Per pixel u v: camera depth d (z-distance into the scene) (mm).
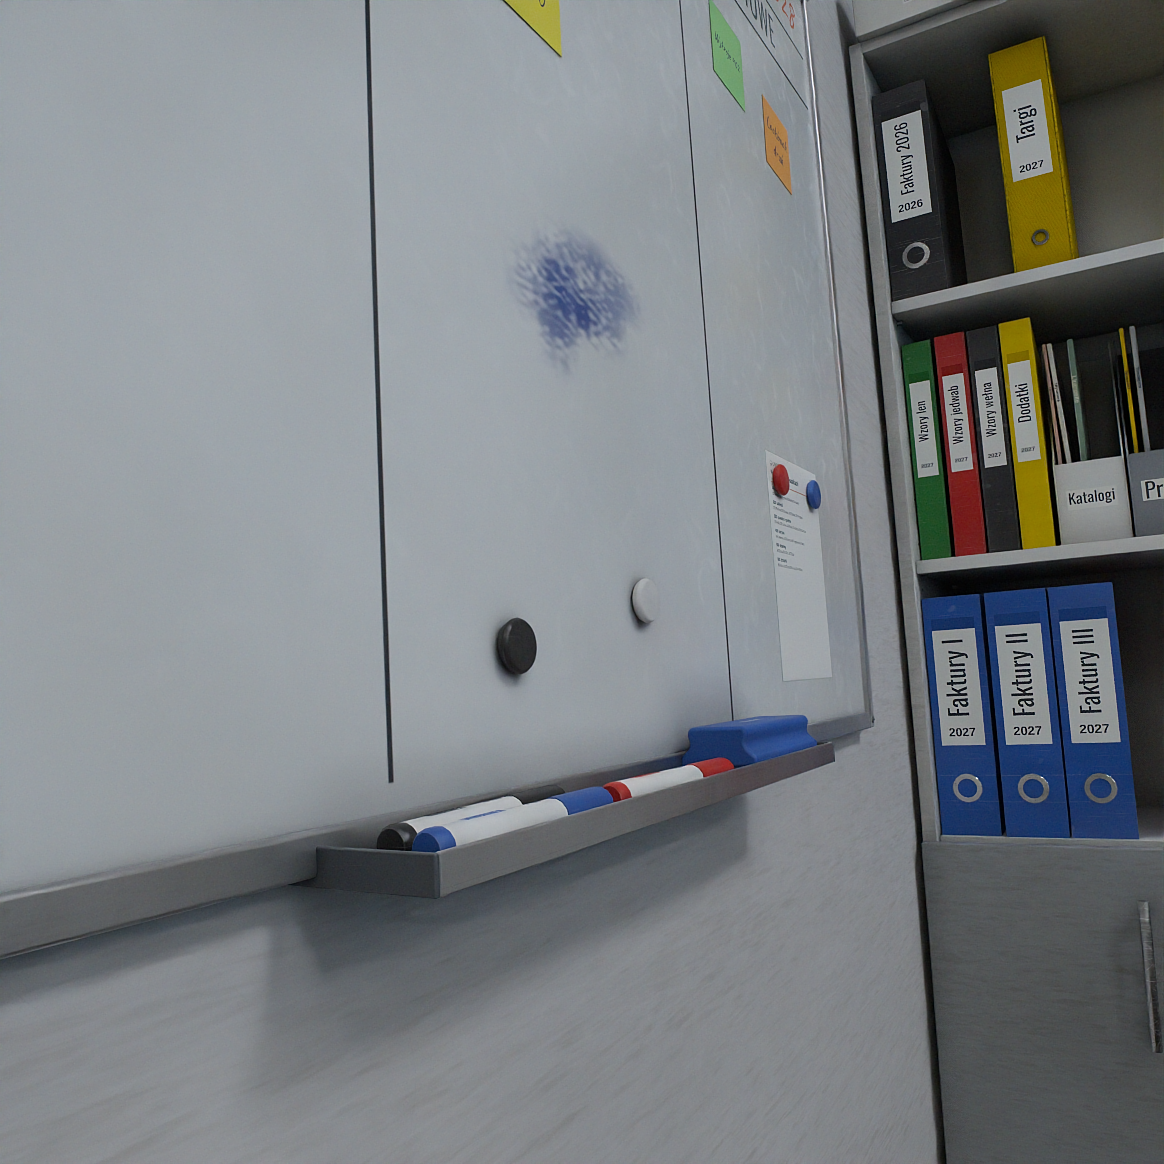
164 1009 329
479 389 504
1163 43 1387
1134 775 1429
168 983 332
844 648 1033
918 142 1359
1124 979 1126
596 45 666
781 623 867
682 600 693
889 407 1335
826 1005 913
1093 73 1455
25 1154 284
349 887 361
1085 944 1150
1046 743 1224
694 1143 655
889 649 1262
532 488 538
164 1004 330
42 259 305
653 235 715
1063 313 1386
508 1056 490
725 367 814
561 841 412
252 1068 357
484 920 485
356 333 428
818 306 1086
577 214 617
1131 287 1297
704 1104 673
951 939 1230
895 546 1352
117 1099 311
